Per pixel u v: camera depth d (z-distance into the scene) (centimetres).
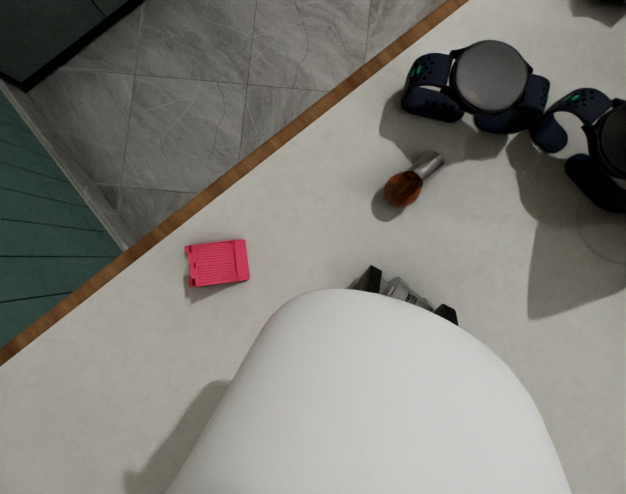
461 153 20.6
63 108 116.7
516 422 5.1
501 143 20.6
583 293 20.1
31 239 70.3
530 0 21.0
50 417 20.5
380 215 20.6
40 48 106.2
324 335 5.7
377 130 20.8
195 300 20.6
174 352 20.5
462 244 20.4
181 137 115.4
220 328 20.5
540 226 20.3
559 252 20.2
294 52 115.9
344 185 20.7
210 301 20.6
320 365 5.1
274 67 115.8
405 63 21.0
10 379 20.6
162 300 20.6
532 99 17.0
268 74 115.7
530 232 20.3
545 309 20.1
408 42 21.1
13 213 70.9
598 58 20.7
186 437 20.2
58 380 20.5
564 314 20.1
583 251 20.2
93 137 116.0
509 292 20.2
